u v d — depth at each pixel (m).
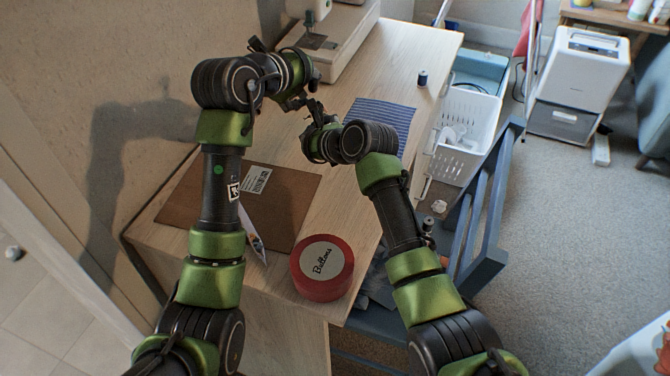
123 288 0.919
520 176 1.933
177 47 0.884
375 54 1.261
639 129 1.888
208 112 0.572
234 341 0.555
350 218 0.882
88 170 0.762
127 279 0.923
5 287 1.613
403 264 0.596
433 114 1.372
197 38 0.934
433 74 1.194
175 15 0.851
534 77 2.407
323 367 0.993
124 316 0.957
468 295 0.777
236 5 1.031
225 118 0.549
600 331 1.469
